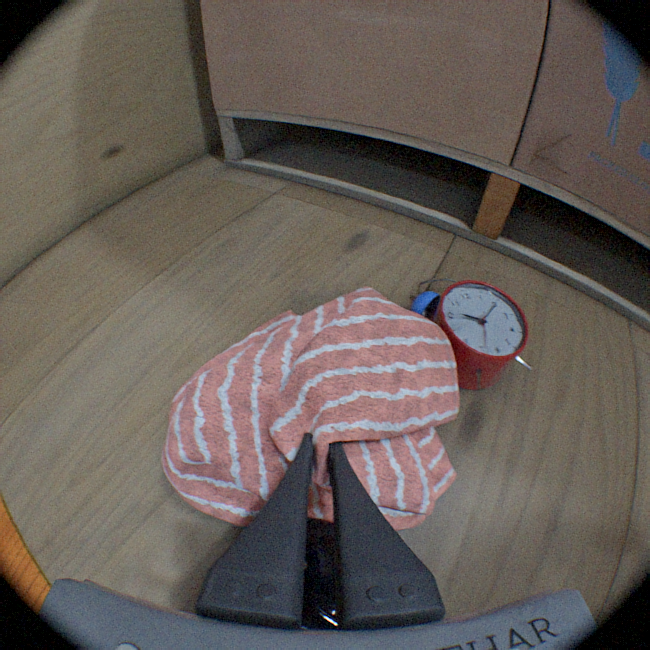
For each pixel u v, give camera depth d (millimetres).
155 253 374
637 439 201
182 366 264
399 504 154
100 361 263
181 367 263
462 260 365
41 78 244
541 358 269
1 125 228
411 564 64
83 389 242
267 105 412
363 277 340
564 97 205
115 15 272
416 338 181
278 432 149
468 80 254
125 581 143
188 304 314
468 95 266
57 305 314
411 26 239
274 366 167
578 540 155
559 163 257
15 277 357
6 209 304
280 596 54
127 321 298
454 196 448
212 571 59
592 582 126
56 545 147
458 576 155
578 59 167
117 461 202
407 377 167
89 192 430
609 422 217
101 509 175
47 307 312
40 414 220
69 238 417
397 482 152
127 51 340
